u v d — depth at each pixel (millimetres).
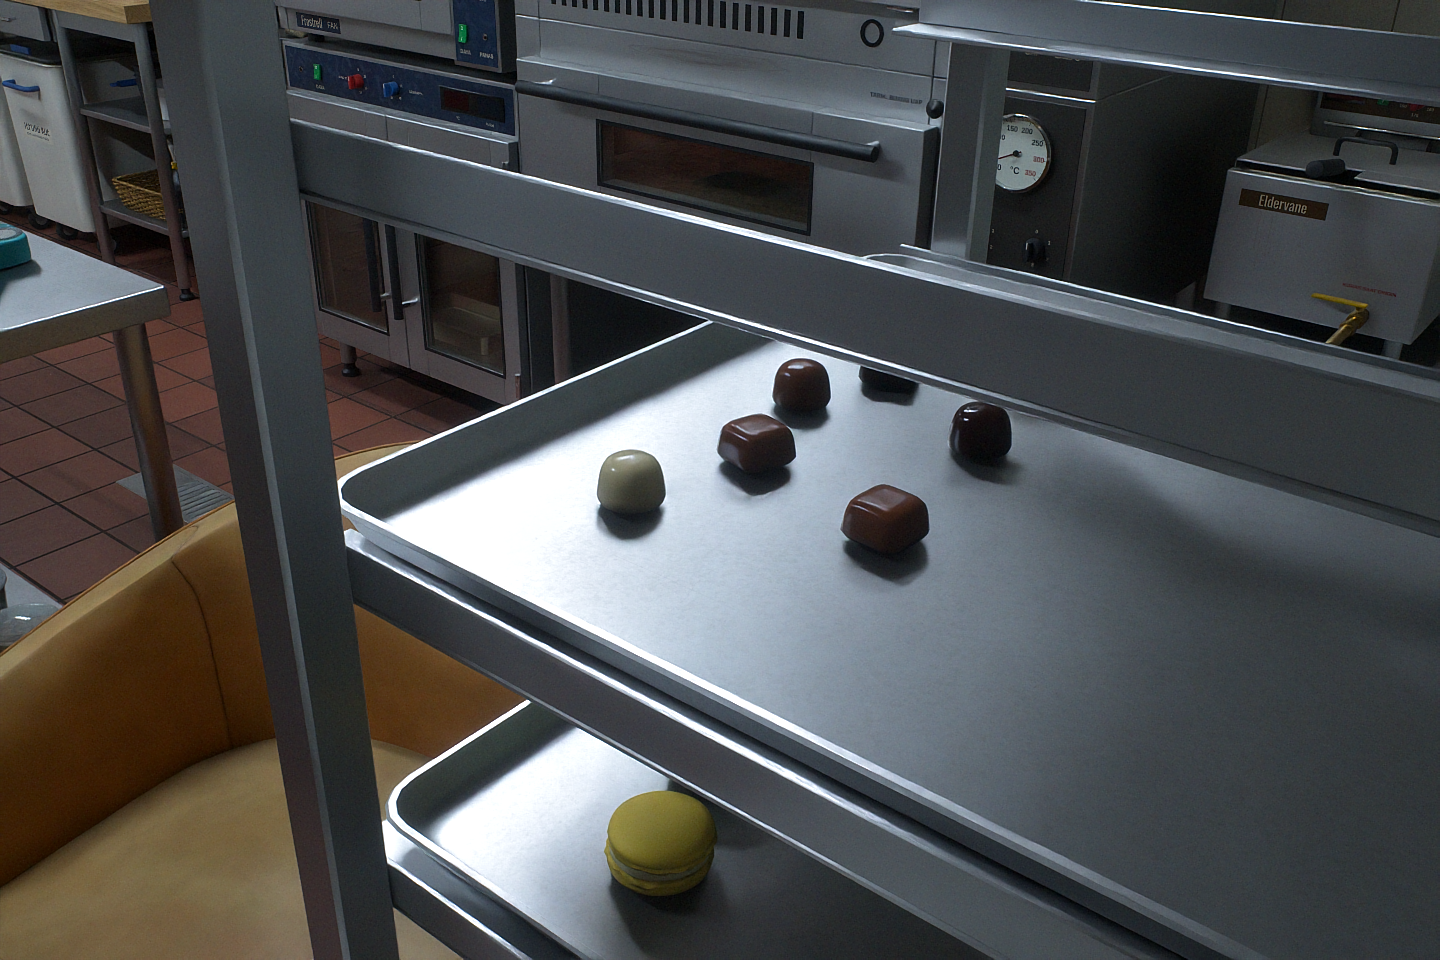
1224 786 371
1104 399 247
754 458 527
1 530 2899
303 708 450
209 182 370
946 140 717
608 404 586
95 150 4410
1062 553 485
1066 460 553
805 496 521
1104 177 2091
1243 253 2225
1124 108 2070
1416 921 327
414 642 1534
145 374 1689
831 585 462
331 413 3473
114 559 2798
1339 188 2096
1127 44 635
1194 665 423
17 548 2832
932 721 395
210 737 1591
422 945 1307
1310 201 2128
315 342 405
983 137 706
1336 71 582
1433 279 2092
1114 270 2247
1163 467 549
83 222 4476
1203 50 614
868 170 2215
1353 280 2130
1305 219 2143
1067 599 457
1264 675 418
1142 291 2387
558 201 321
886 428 579
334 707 458
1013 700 405
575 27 2572
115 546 2846
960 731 391
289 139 377
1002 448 546
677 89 2410
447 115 2999
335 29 3142
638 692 407
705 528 497
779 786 346
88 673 1451
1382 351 2163
